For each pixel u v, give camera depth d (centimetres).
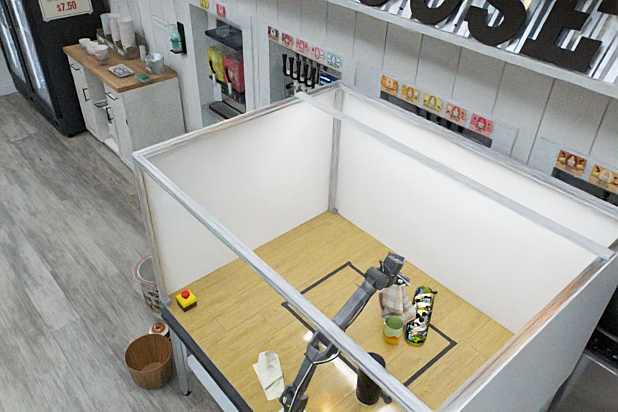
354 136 268.9
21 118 540.6
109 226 405.1
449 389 213.7
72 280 358.6
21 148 493.9
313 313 139.4
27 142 502.8
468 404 120.5
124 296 347.7
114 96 415.4
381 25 246.2
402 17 199.3
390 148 252.1
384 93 263.1
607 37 155.1
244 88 369.7
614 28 154.2
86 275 362.6
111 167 471.2
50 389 292.1
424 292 253.4
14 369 302.1
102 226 405.0
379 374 124.7
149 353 302.5
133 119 415.5
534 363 152.7
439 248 252.6
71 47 458.8
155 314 332.1
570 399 237.8
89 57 441.8
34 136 512.1
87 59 438.2
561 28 160.6
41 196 434.4
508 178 208.3
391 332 224.7
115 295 348.2
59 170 465.7
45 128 525.1
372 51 256.5
